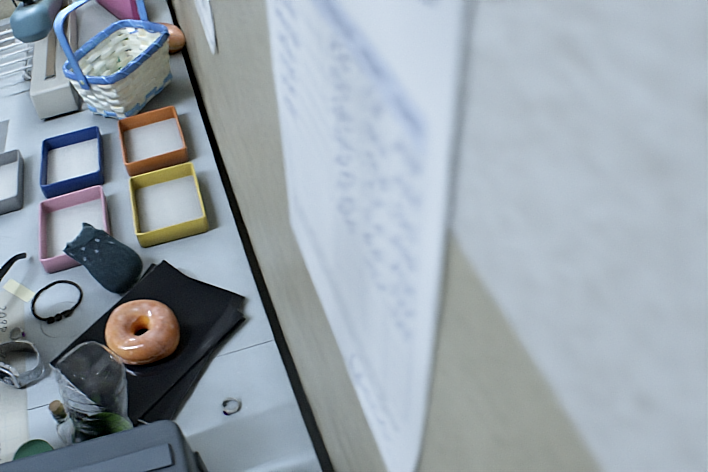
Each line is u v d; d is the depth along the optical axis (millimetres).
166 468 531
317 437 803
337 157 277
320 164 316
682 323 93
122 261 844
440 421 238
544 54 110
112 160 1078
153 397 740
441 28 144
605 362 117
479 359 182
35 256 925
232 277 889
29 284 887
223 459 700
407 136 186
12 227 971
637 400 109
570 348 129
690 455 97
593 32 95
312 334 544
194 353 784
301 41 282
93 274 843
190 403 752
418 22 156
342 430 533
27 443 639
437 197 176
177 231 929
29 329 830
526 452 165
